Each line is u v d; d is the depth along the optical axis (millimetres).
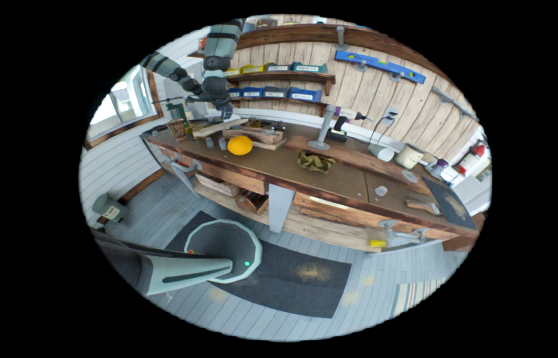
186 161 455
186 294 338
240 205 824
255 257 554
